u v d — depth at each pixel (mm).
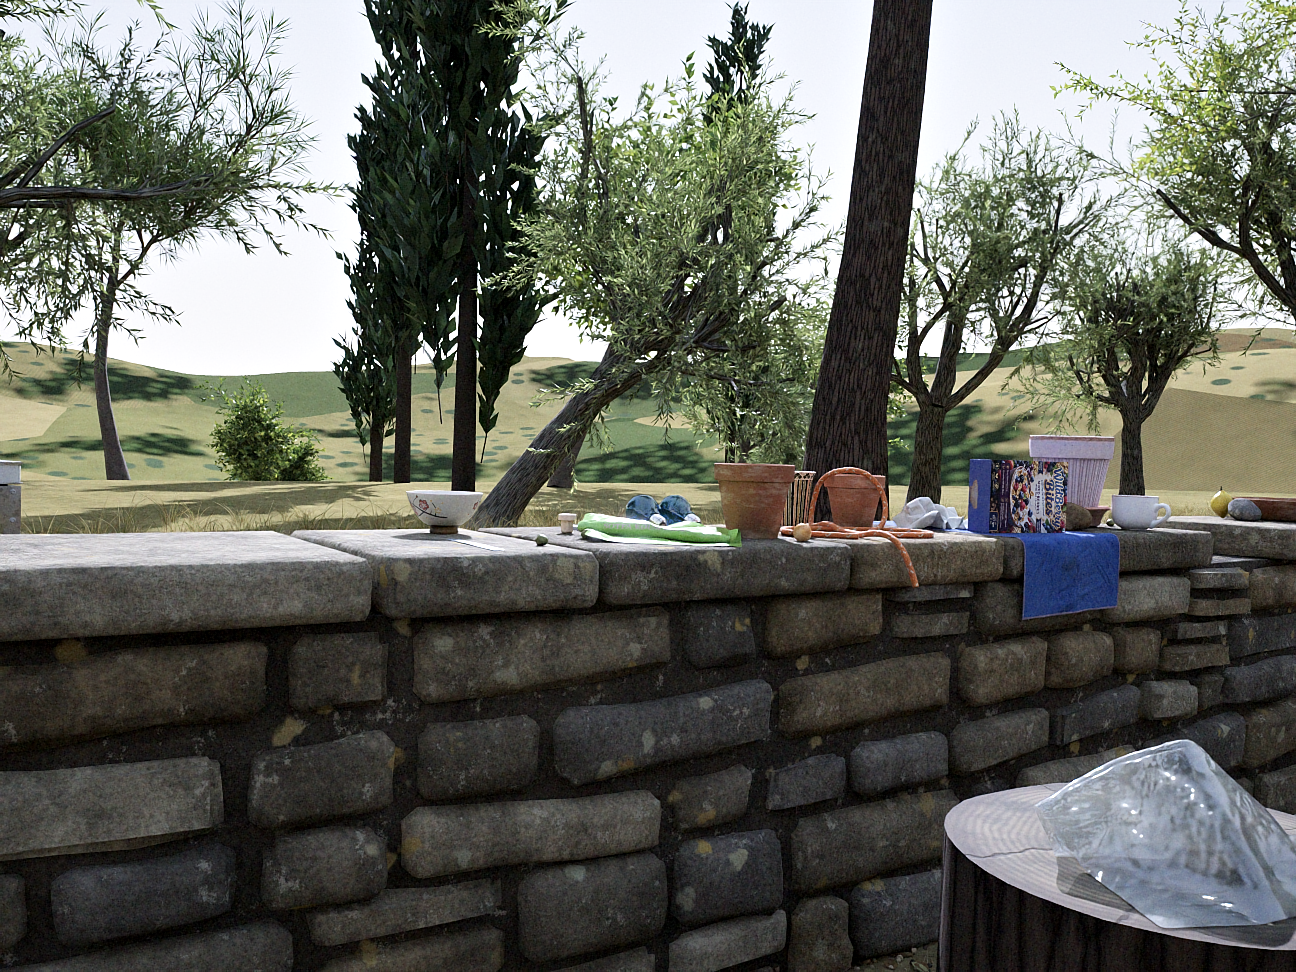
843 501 2059
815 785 1724
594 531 1637
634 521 1667
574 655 1463
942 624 1876
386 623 1339
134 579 1131
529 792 1460
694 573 1540
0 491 2623
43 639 1127
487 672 1393
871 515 2068
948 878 1150
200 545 1378
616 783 1538
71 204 5014
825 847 1737
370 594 1284
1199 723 2389
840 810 1782
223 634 1231
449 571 1330
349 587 1261
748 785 1641
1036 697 2066
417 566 1310
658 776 1578
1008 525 2063
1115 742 2221
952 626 1890
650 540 1624
